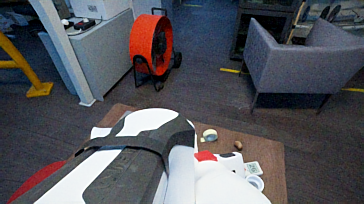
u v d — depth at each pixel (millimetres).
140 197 85
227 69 2535
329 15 2269
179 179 194
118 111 936
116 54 2143
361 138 1694
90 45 1746
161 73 2281
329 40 1631
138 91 2215
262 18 2665
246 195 195
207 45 3066
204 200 215
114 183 89
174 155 178
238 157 343
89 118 1905
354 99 2062
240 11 2218
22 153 1617
